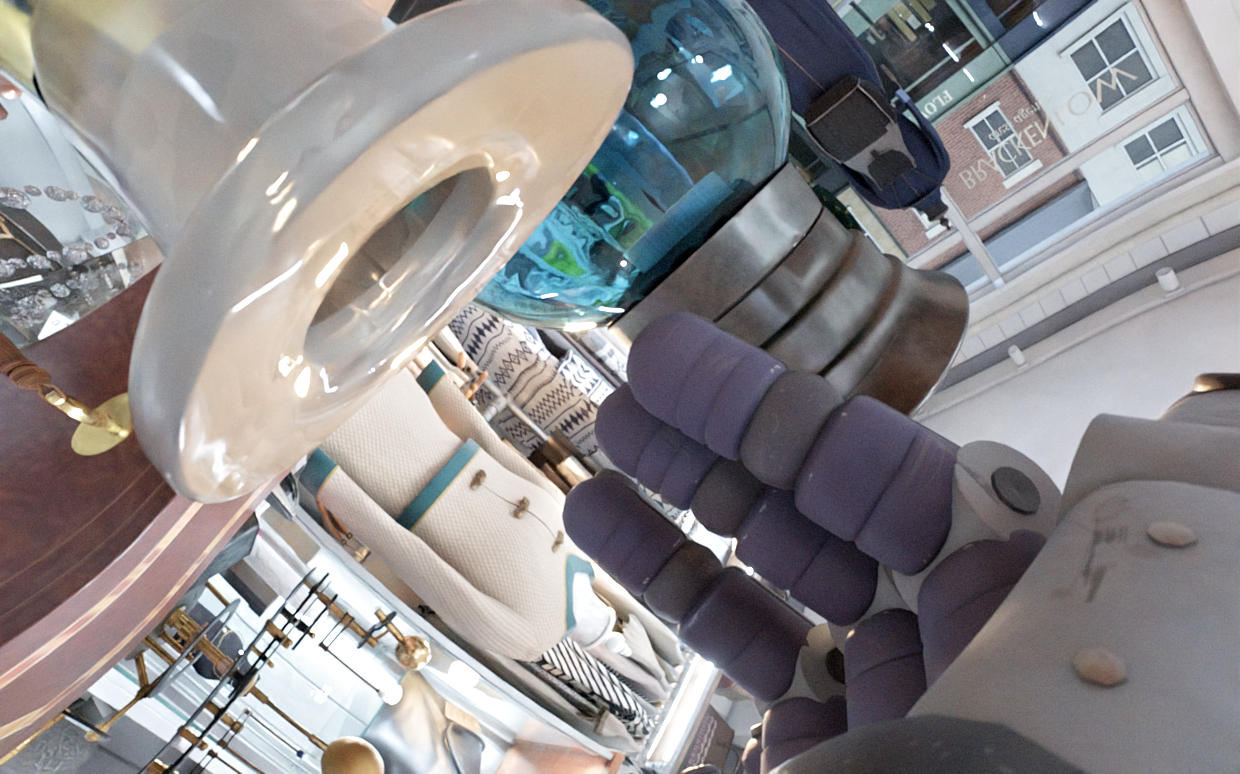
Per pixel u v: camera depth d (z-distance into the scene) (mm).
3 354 99
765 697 81
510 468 1132
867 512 57
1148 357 1689
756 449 64
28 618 111
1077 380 1987
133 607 164
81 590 118
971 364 2752
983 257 2401
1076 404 1909
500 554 895
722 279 126
